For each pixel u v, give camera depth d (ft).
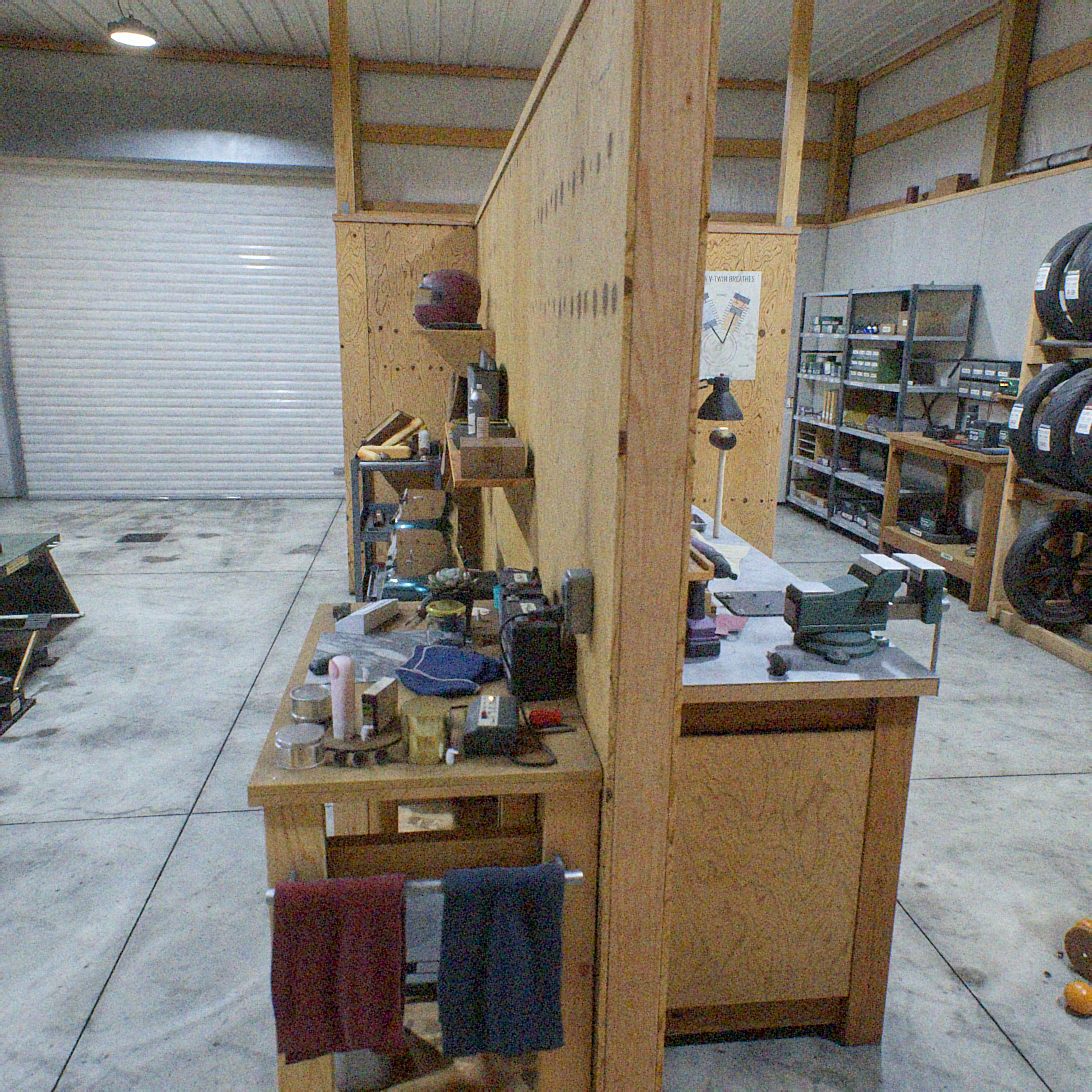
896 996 7.382
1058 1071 6.709
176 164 24.470
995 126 19.486
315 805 4.646
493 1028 4.796
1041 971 7.719
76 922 8.120
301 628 15.759
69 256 24.921
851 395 23.656
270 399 26.358
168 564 19.677
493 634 6.775
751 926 6.525
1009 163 19.597
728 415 9.395
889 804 6.410
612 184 4.355
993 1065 6.740
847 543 22.592
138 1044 6.791
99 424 25.921
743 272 17.195
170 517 24.240
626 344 4.193
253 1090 6.399
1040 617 15.657
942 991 7.453
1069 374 15.020
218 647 14.802
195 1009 7.124
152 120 23.429
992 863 9.226
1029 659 14.895
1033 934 8.178
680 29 3.906
